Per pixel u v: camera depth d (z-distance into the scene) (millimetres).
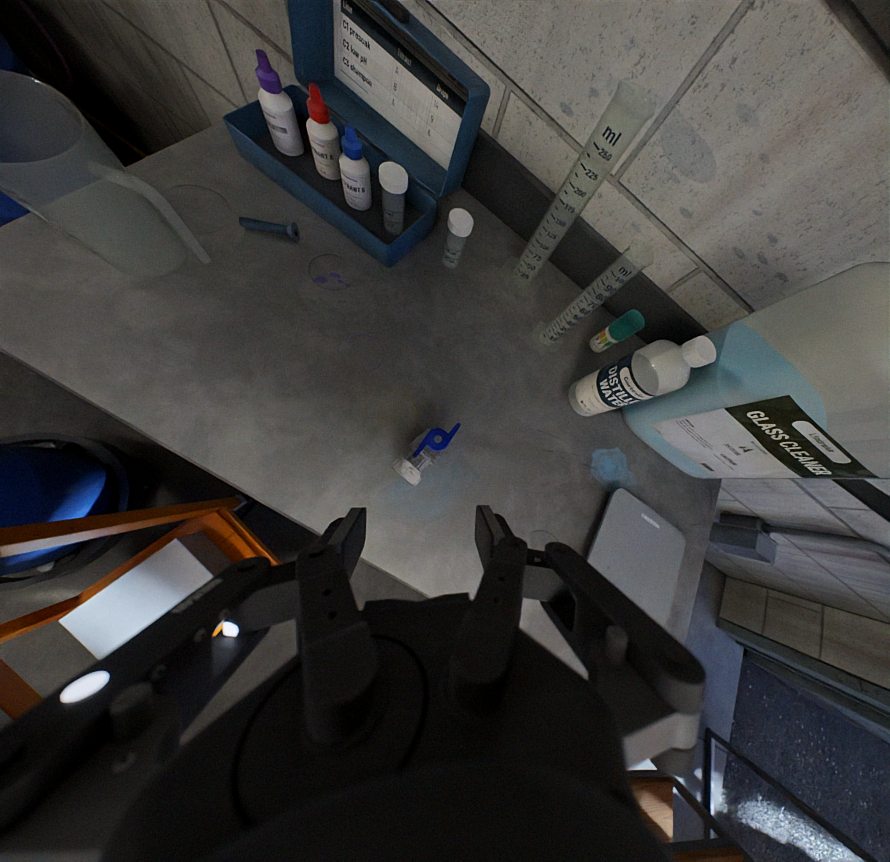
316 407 341
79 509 723
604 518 418
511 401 431
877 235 329
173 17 569
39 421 866
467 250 469
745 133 319
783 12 254
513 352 453
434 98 379
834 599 1166
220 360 320
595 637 82
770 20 260
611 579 399
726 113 315
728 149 336
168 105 799
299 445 326
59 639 781
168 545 669
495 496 389
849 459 308
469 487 380
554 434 443
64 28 762
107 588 621
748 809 1346
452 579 347
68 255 296
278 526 1002
